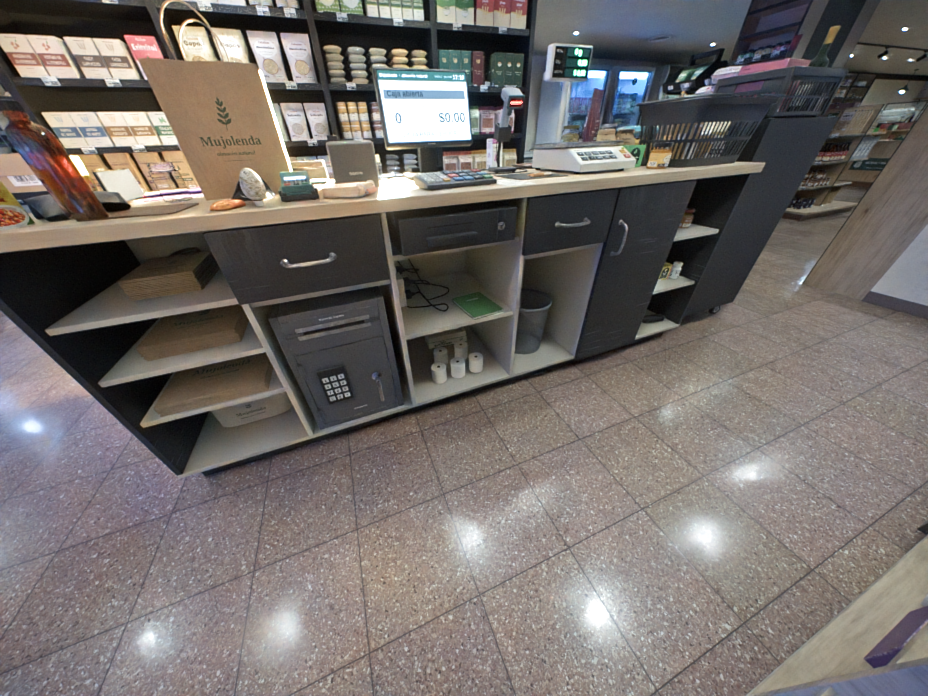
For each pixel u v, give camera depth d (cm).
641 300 149.2
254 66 79.4
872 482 105.9
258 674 72.2
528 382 155.3
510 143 287.2
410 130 107.2
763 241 173.4
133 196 95.8
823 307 209.4
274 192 95.2
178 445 108.2
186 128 80.3
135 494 111.5
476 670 71.5
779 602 79.9
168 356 92.3
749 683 68.5
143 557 94.0
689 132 115.1
